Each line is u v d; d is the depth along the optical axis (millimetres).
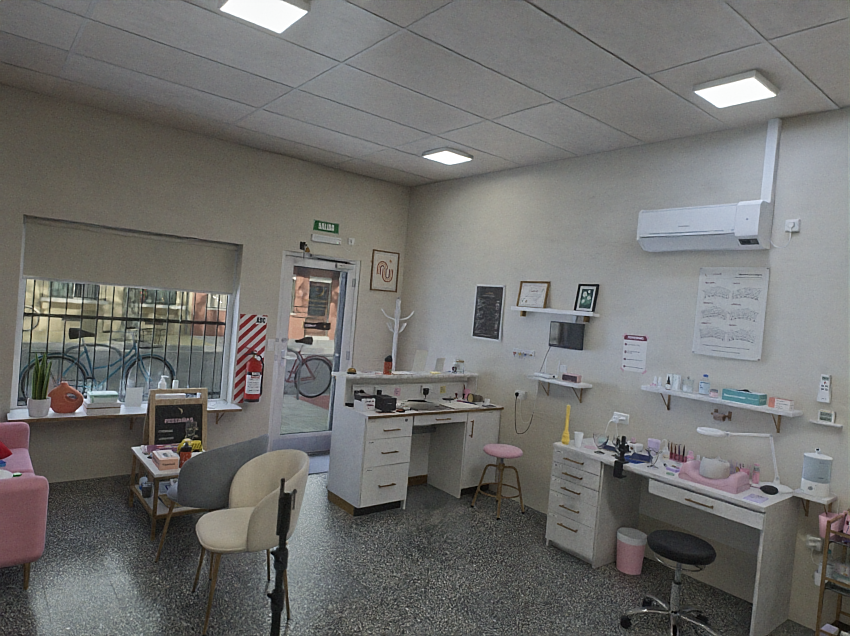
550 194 4896
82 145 4455
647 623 3148
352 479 4368
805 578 3280
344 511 4417
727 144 3755
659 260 4084
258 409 5532
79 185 4461
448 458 5090
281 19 2702
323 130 4581
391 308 6450
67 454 4542
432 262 6109
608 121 3809
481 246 5530
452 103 3725
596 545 3780
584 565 3821
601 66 2995
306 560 3545
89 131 4478
